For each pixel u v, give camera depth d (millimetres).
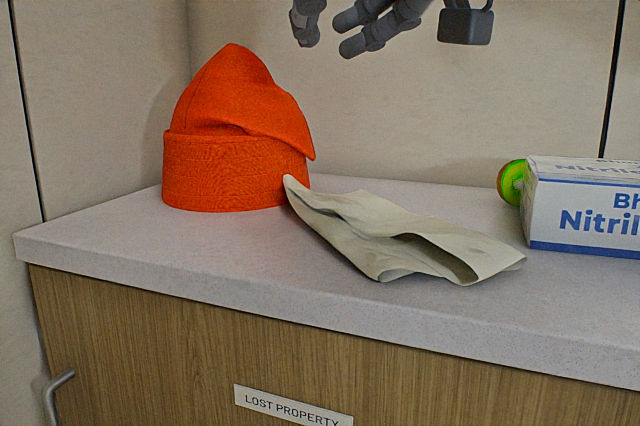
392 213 494
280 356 384
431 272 358
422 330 317
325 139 706
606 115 560
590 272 367
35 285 491
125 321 448
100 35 592
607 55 538
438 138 641
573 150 579
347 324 339
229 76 521
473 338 304
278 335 379
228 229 475
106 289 446
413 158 662
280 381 391
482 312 310
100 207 554
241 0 698
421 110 640
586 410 297
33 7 503
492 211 526
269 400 400
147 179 701
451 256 389
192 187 529
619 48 532
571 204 392
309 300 346
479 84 602
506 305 318
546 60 565
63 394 526
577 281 352
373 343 346
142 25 657
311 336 367
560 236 402
